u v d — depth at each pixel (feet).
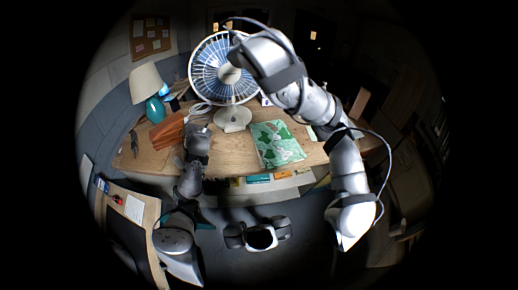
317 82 7.831
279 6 3.680
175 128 1.335
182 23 2.837
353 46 5.394
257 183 2.458
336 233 0.321
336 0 2.648
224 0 2.965
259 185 2.456
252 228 1.164
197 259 0.223
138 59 1.358
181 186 0.735
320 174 2.400
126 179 1.246
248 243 0.950
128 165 0.987
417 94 1.222
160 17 1.265
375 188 3.651
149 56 1.815
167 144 1.350
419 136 1.998
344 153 0.512
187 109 2.143
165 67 2.905
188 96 5.440
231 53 0.489
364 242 1.903
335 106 0.521
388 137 3.145
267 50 0.289
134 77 0.884
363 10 2.109
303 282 1.310
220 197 3.243
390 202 2.807
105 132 0.726
